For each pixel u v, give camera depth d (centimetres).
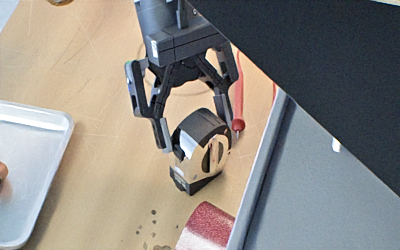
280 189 50.2
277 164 51.3
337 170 50.9
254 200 49.0
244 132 130.0
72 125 128.5
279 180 50.6
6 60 140.3
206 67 120.6
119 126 131.4
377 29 30.4
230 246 46.9
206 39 113.0
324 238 48.1
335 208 49.3
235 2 31.5
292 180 50.5
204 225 111.8
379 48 30.8
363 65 31.4
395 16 29.9
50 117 130.3
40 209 119.9
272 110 52.6
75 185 125.0
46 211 122.4
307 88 32.7
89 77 137.6
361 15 30.3
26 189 124.2
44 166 126.6
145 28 118.2
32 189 124.2
